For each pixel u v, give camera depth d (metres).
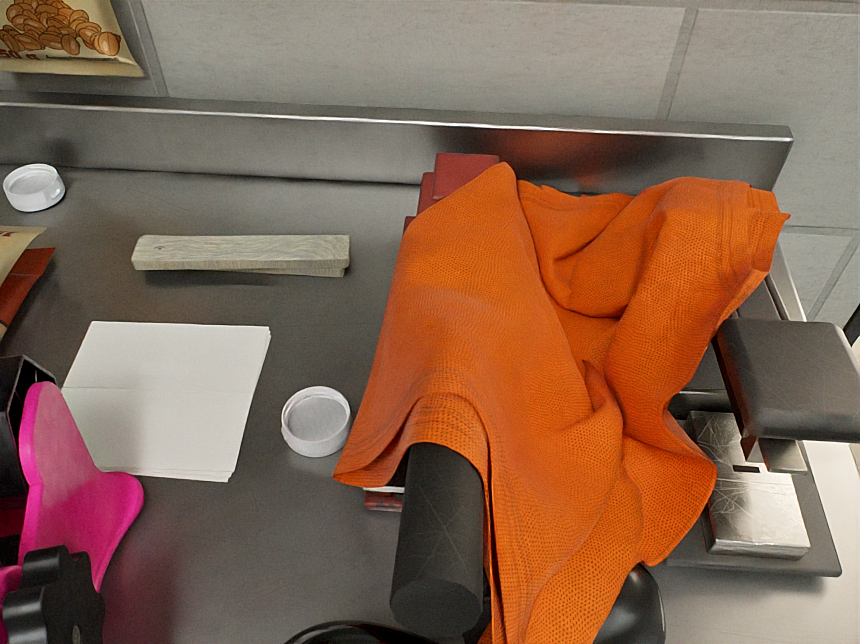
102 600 0.320
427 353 0.324
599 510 0.345
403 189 0.596
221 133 0.574
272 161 0.591
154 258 0.516
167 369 0.472
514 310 0.391
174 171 0.606
